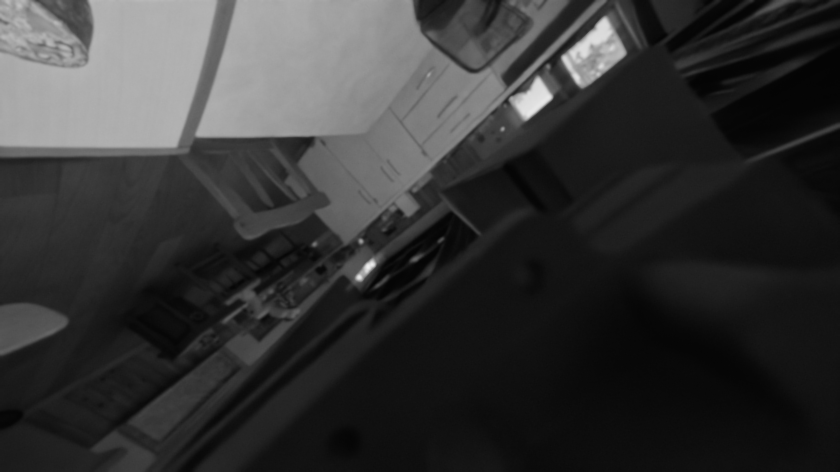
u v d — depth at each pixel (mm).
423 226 9328
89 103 341
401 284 5928
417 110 1856
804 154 1889
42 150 359
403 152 2025
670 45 5759
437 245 6527
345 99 726
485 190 58
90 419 4040
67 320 512
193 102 411
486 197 61
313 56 513
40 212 1375
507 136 7207
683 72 4169
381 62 711
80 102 336
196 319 3603
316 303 85
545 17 1789
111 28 301
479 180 57
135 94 358
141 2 298
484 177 53
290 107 585
